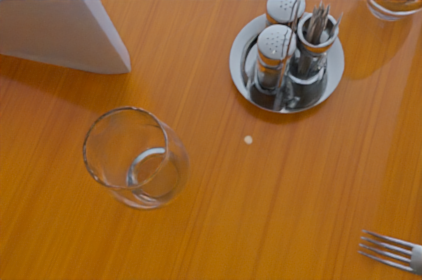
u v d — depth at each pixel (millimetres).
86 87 469
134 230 423
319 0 473
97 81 470
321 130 434
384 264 396
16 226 434
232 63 440
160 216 424
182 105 454
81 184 440
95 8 365
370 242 402
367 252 399
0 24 378
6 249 429
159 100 458
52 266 420
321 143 430
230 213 419
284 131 437
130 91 464
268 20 386
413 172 415
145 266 413
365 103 438
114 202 432
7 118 467
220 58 465
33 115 466
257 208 418
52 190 441
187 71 465
